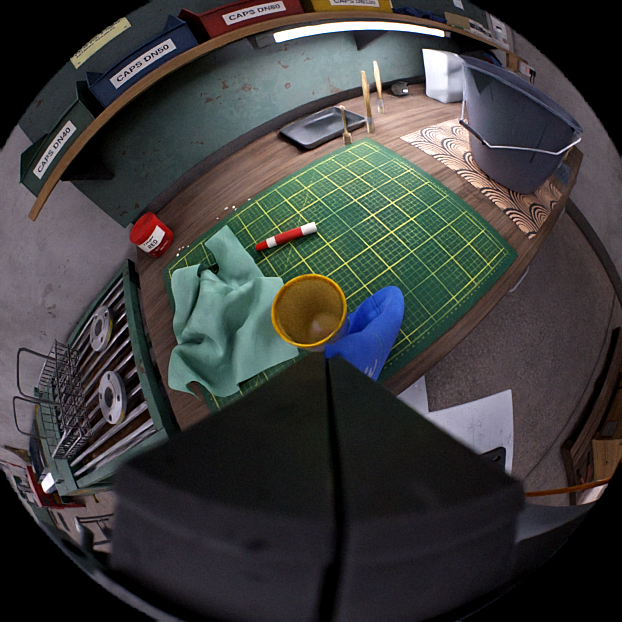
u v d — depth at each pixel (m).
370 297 0.337
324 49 0.363
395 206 0.396
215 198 0.531
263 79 0.400
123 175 0.406
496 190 0.359
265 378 0.349
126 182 0.428
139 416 0.421
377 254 0.373
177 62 0.151
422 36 0.321
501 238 0.326
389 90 0.591
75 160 0.217
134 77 0.131
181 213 0.551
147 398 0.380
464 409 0.244
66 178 0.197
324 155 0.493
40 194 0.144
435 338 0.309
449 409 0.251
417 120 0.487
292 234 0.404
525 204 0.332
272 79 0.410
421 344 0.312
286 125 0.594
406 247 0.365
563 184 0.311
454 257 0.339
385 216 0.394
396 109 0.526
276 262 0.412
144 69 0.130
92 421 0.478
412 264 0.353
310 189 0.456
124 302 0.496
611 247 0.563
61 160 0.142
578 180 0.669
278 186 0.482
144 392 0.386
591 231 0.785
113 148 0.328
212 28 0.121
